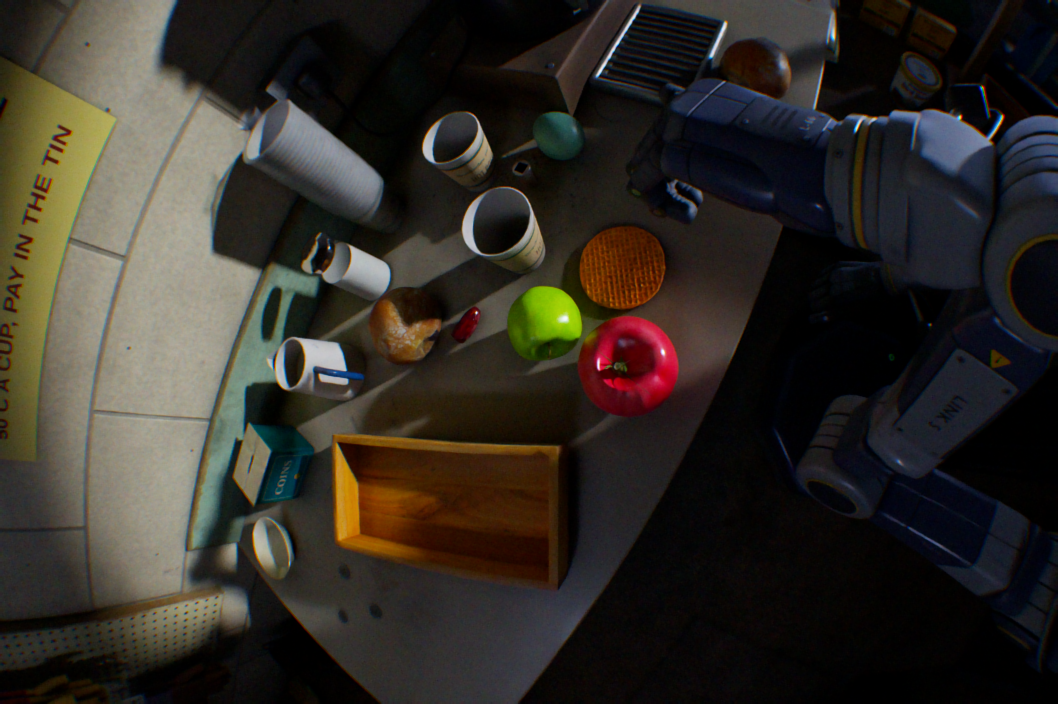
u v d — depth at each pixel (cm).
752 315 119.7
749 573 106.0
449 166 44.6
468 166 45.7
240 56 31.2
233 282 45.1
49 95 13.8
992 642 56.3
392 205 52.4
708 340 40.4
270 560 54.7
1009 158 6.2
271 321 51.9
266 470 47.0
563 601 40.5
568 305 40.0
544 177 49.8
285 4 31.7
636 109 47.3
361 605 48.7
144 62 21.8
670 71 46.1
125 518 36.8
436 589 45.5
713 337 40.3
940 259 9.5
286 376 47.7
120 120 22.7
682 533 115.8
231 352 48.5
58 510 25.6
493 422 46.7
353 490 49.3
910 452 17.6
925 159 8.3
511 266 44.1
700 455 118.5
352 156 43.0
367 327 55.1
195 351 43.1
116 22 16.4
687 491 117.8
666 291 42.7
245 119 36.3
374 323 47.6
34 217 17.5
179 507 46.5
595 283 44.8
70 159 19.2
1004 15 22.8
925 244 9.8
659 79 44.7
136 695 35.0
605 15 43.5
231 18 27.4
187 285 38.9
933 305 91.4
